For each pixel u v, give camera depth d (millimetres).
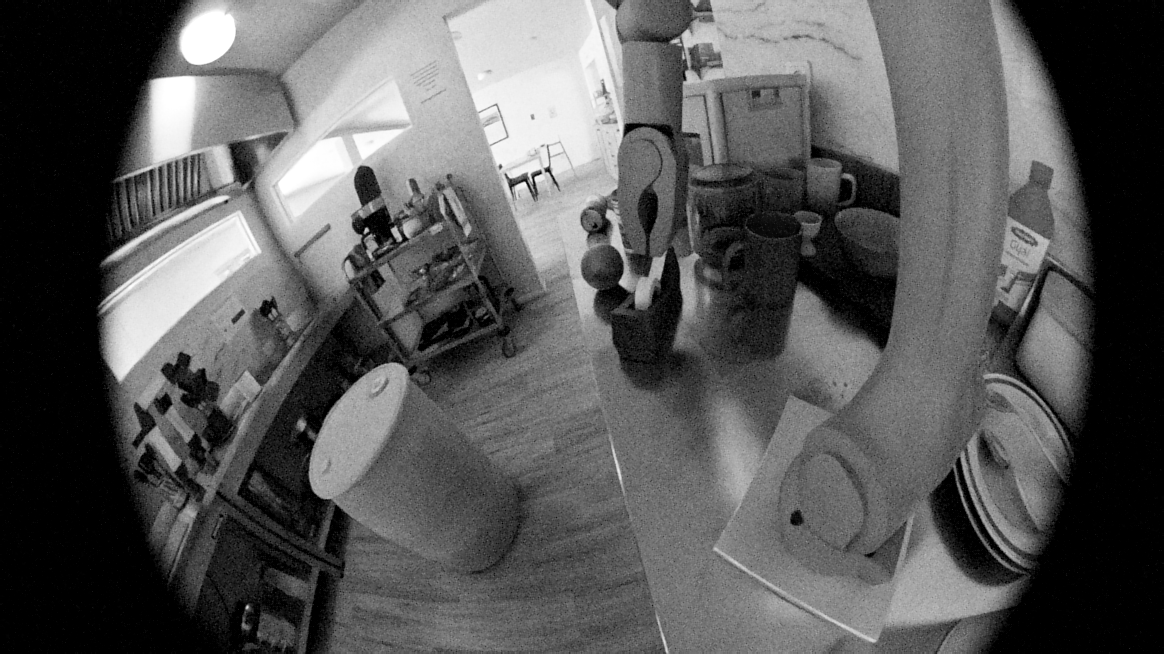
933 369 57
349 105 1225
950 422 52
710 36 1519
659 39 202
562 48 4463
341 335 2036
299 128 1135
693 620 137
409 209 1581
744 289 359
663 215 280
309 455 1163
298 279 1640
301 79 968
